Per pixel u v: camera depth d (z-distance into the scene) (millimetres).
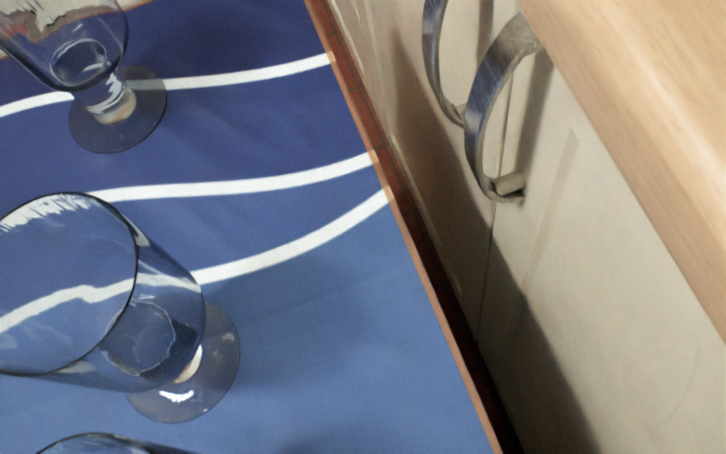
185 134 421
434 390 332
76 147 431
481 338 818
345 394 339
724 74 160
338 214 380
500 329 643
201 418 346
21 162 434
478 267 633
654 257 235
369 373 341
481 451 317
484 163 443
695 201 156
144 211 403
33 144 438
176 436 345
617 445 399
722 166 152
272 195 393
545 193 334
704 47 163
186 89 435
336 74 420
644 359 299
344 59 1310
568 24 187
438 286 1094
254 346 357
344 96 412
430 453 321
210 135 417
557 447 607
